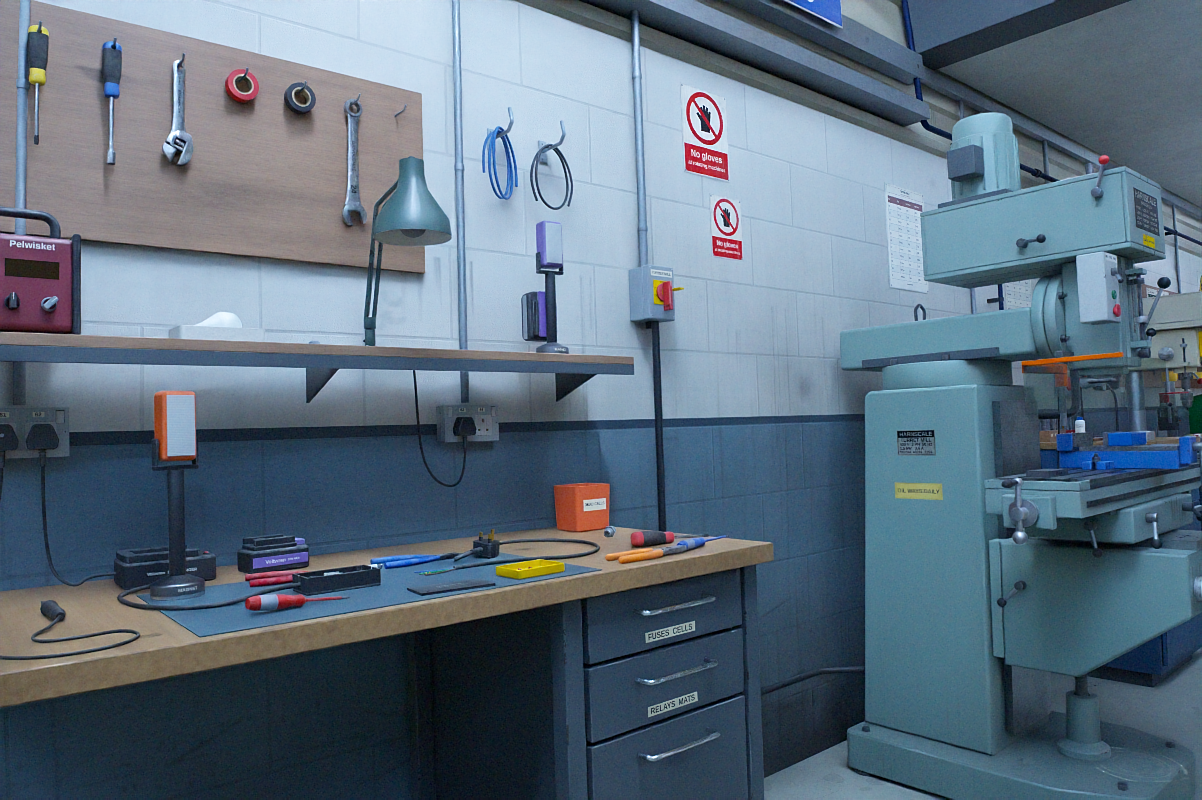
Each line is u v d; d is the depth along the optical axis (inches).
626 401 92.55
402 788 73.13
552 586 53.63
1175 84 150.76
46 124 57.90
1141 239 88.25
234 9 67.49
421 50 78.48
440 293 78.42
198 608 47.22
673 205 99.02
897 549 104.19
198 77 64.73
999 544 95.25
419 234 63.39
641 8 95.10
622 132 94.42
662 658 61.01
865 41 122.93
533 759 60.85
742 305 105.99
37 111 56.75
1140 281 90.07
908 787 99.24
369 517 72.70
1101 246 88.37
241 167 66.55
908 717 102.79
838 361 118.71
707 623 64.20
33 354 49.58
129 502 60.76
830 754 110.47
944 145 143.32
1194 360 156.03
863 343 111.60
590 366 77.37
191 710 62.59
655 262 96.59
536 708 60.56
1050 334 93.07
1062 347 93.11
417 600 48.43
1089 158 182.75
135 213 61.39
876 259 126.62
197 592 51.22
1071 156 182.66
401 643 73.92
